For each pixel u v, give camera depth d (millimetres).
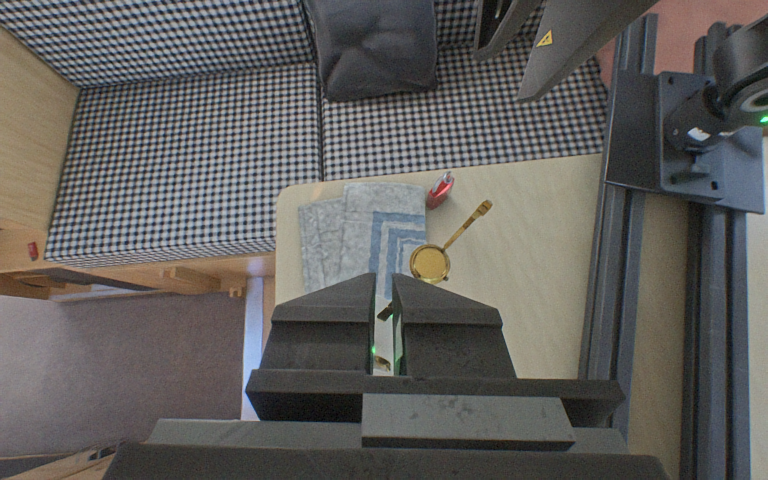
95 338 1432
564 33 179
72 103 907
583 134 770
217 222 772
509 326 436
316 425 67
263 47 827
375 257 461
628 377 373
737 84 330
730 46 338
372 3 675
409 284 130
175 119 866
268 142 822
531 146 770
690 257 436
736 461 344
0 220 870
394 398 66
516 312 440
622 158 442
